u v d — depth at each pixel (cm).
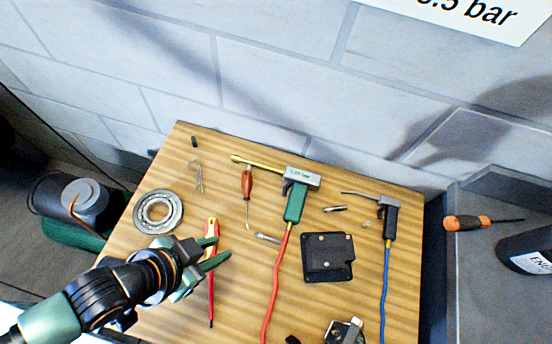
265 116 68.1
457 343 52.3
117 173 143.6
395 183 77.7
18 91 94.1
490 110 48.9
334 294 63.1
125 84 73.0
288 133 71.4
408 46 42.9
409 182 75.3
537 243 51.9
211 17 48.3
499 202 67.0
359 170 77.1
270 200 71.7
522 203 65.6
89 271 28.2
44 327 24.2
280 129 71.0
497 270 59.3
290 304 61.2
